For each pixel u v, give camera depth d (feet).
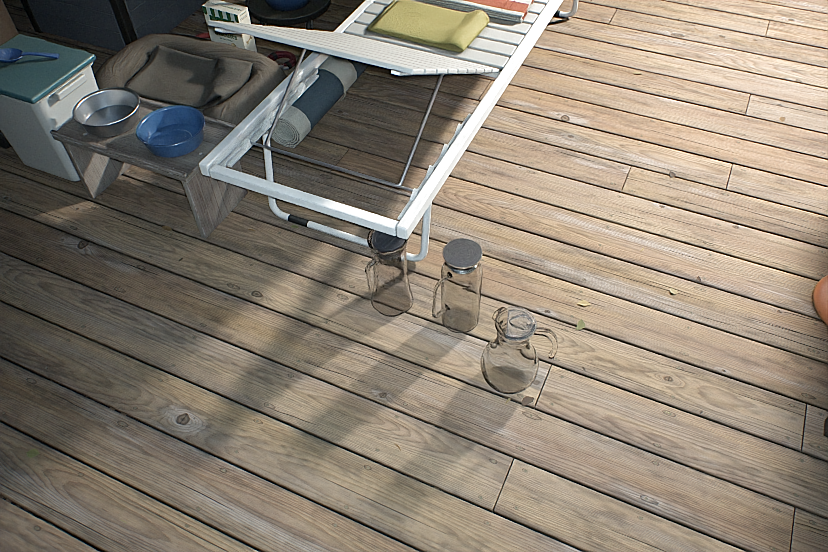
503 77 6.914
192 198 6.678
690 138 7.985
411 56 6.175
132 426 5.688
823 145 7.848
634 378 5.884
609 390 5.811
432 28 7.418
